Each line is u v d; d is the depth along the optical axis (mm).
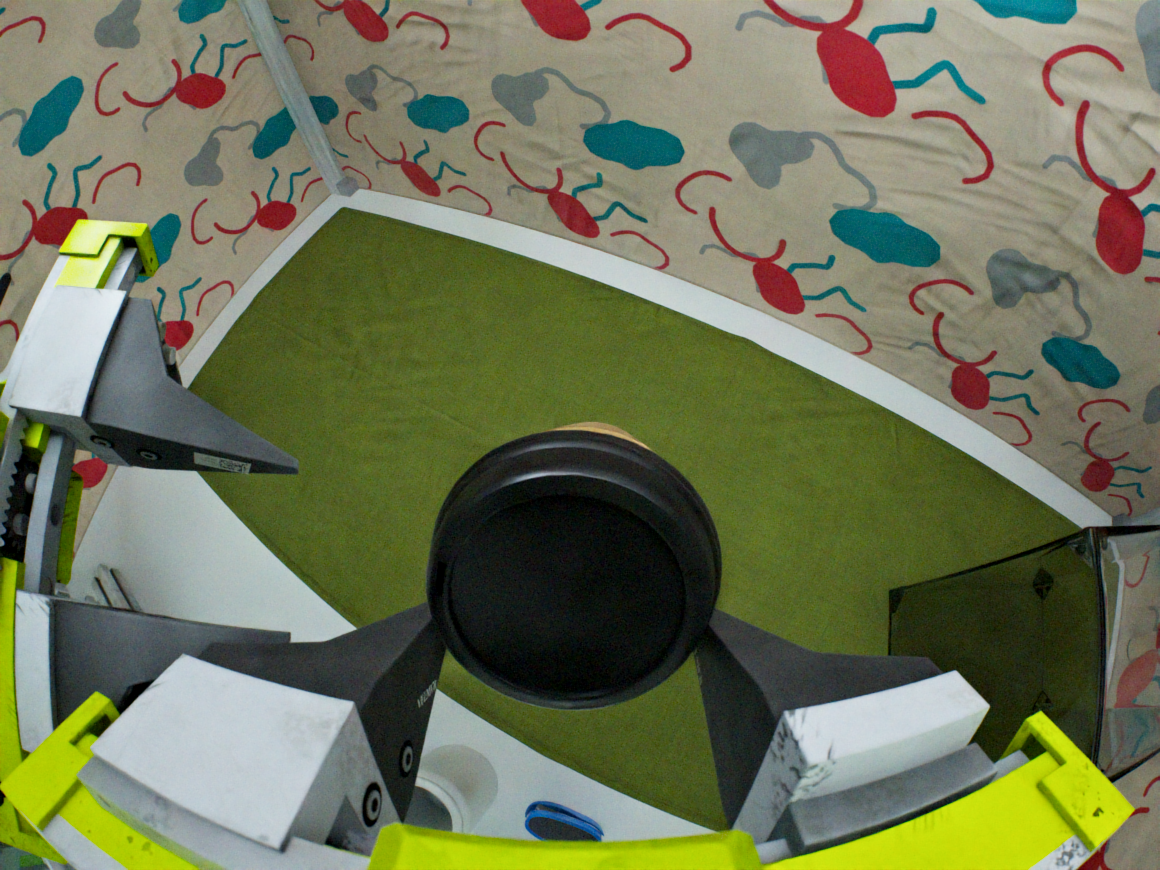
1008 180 226
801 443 457
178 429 87
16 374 57
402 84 454
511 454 93
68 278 77
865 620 376
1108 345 247
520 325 539
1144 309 192
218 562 436
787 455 453
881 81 234
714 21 262
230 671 56
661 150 406
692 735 350
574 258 582
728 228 451
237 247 584
